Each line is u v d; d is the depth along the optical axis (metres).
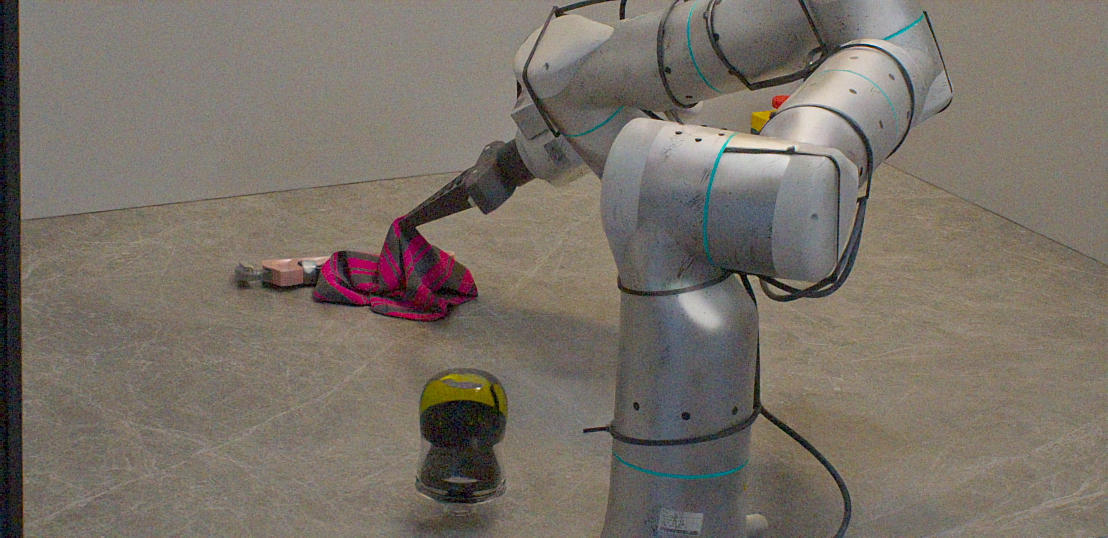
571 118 3.131
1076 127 3.666
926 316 3.428
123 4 3.598
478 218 3.710
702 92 3.029
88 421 2.998
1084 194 3.667
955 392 3.193
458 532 2.774
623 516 2.653
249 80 3.712
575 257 3.578
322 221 3.668
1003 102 3.789
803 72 2.803
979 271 3.598
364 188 3.810
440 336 3.287
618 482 2.654
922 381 3.221
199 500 2.818
